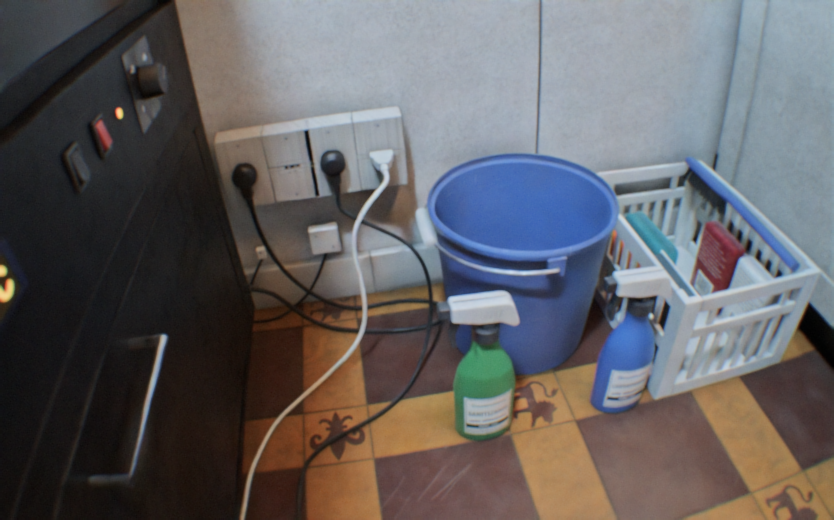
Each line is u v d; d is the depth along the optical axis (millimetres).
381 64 830
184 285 612
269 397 860
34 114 328
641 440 741
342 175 877
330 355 931
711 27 864
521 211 972
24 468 253
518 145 945
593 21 835
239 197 868
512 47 845
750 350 782
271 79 815
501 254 707
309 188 880
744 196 952
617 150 979
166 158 600
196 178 719
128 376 423
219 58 782
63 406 312
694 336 728
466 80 866
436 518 674
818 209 756
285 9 759
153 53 580
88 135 405
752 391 782
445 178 889
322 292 1038
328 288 1035
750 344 778
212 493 566
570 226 933
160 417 473
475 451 757
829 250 741
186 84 708
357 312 1017
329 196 944
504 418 753
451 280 823
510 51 848
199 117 762
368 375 890
